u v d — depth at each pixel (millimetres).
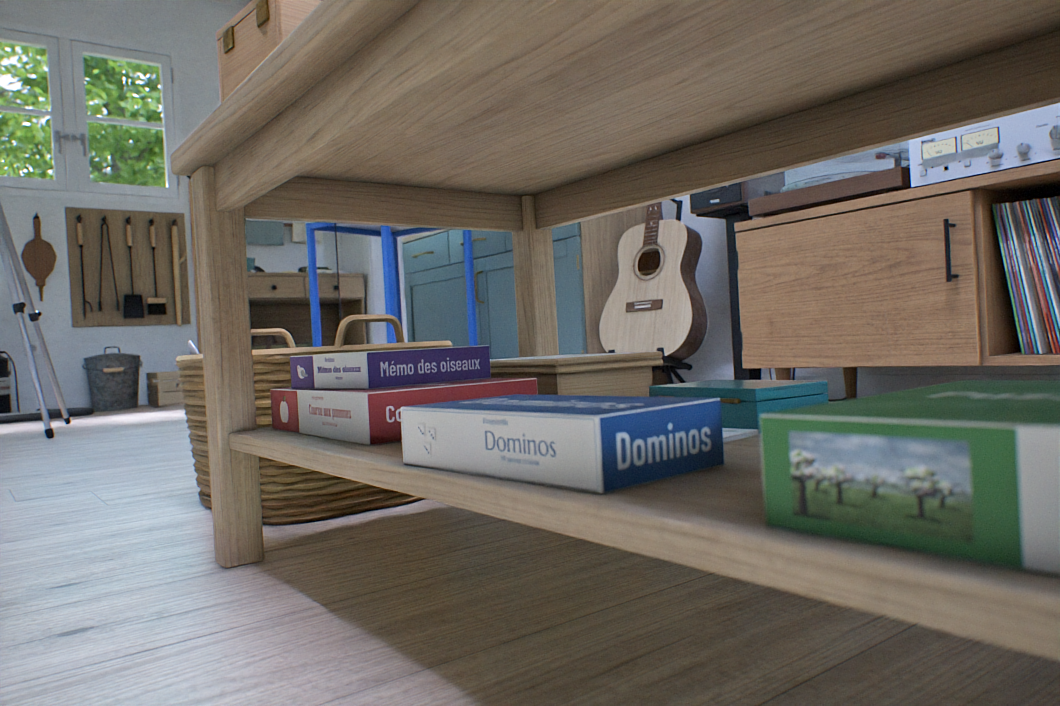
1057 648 214
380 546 909
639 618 627
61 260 4368
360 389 722
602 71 619
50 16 4366
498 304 3137
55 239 4353
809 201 1949
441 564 818
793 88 690
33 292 4285
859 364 1809
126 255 4548
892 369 2280
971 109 637
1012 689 472
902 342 1725
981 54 629
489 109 701
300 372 802
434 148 826
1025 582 227
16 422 3605
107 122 4541
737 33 556
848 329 1826
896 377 2259
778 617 613
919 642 550
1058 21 567
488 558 831
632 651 562
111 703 523
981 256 1602
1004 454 240
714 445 454
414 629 631
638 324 2590
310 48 542
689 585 704
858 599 261
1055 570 230
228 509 848
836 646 551
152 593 772
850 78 671
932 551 258
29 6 4308
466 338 3343
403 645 598
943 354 1655
